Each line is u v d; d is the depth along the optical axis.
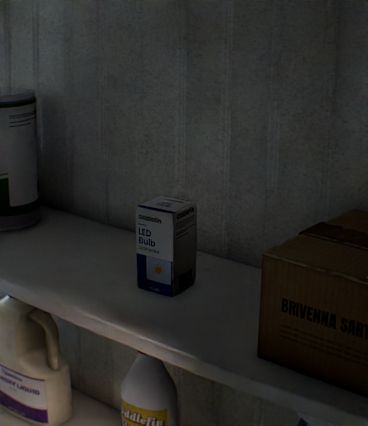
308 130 0.982
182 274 0.979
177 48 1.086
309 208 1.006
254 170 1.048
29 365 1.246
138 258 0.984
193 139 1.103
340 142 0.956
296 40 0.964
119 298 0.964
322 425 0.880
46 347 1.296
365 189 0.948
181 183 1.135
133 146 1.180
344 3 0.911
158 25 1.099
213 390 1.185
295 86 0.980
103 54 1.179
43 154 1.318
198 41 1.061
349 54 0.922
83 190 1.272
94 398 1.380
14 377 1.264
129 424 1.112
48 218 1.271
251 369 0.791
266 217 1.052
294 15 0.958
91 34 1.187
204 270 1.062
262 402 1.127
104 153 1.223
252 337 0.864
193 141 1.104
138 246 0.979
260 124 1.026
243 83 1.029
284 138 1.007
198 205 1.123
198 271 1.058
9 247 1.131
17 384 1.264
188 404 1.227
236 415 1.166
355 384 0.736
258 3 0.987
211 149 1.087
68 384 1.280
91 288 0.993
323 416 0.725
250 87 1.024
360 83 0.922
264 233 1.060
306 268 0.750
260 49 1.001
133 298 0.965
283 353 0.791
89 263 1.079
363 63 0.913
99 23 1.171
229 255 1.107
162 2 1.086
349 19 0.912
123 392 1.108
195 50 1.067
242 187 1.067
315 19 0.941
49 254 1.108
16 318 1.238
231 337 0.864
